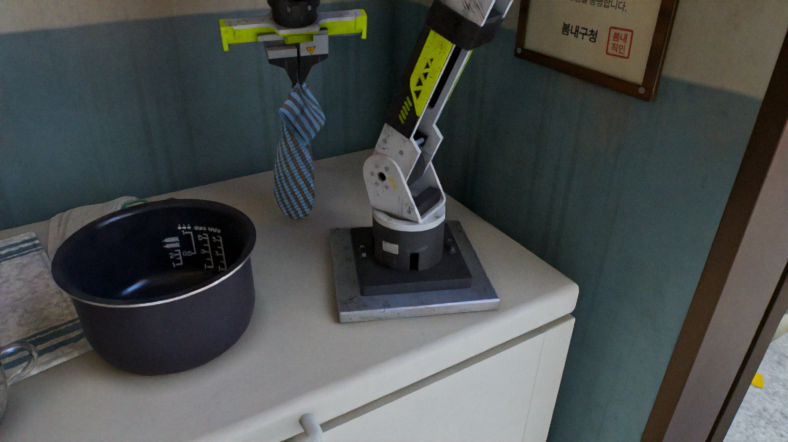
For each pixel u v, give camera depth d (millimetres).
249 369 614
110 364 603
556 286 751
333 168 1059
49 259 789
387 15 1107
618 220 767
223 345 613
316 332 667
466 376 708
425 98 605
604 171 766
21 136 874
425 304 688
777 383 1740
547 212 884
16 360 613
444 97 657
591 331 865
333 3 1040
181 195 959
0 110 844
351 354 636
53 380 594
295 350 640
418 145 706
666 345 749
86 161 941
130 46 898
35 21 817
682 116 648
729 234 632
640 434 829
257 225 877
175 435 538
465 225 885
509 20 849
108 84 906
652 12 640
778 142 563
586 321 869
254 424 557
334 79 1111
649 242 732
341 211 918
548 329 764
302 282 751
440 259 746
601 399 883
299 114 780
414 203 680
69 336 648
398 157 665
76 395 577
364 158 1100
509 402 795
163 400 574
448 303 691
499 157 951
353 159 1095
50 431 538
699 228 665
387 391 639
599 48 715
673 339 737
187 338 575
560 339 790
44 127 885
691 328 706
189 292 542
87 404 568
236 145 1067
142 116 956
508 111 902
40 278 743
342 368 617
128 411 561
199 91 986
